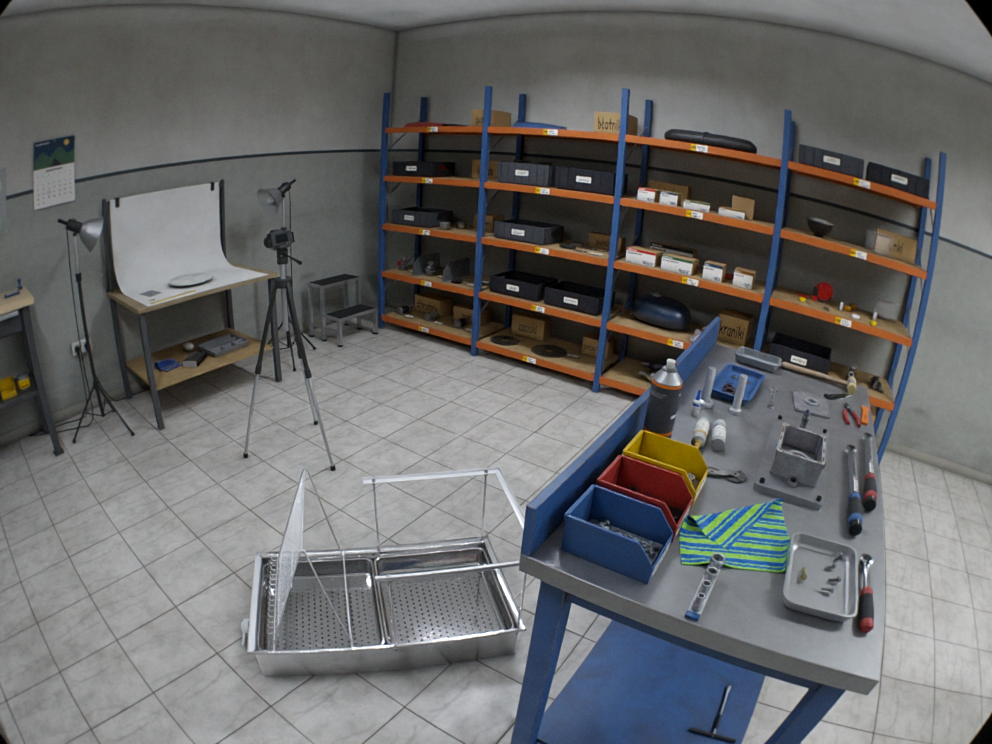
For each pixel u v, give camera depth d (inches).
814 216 114.34
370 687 58.27
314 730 50.79
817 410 55.32
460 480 103.44
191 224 126.93
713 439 46.97
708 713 47.14
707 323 140.46
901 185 85.23
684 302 142.58
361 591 71.77
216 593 69.01
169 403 122.59
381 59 164.94
